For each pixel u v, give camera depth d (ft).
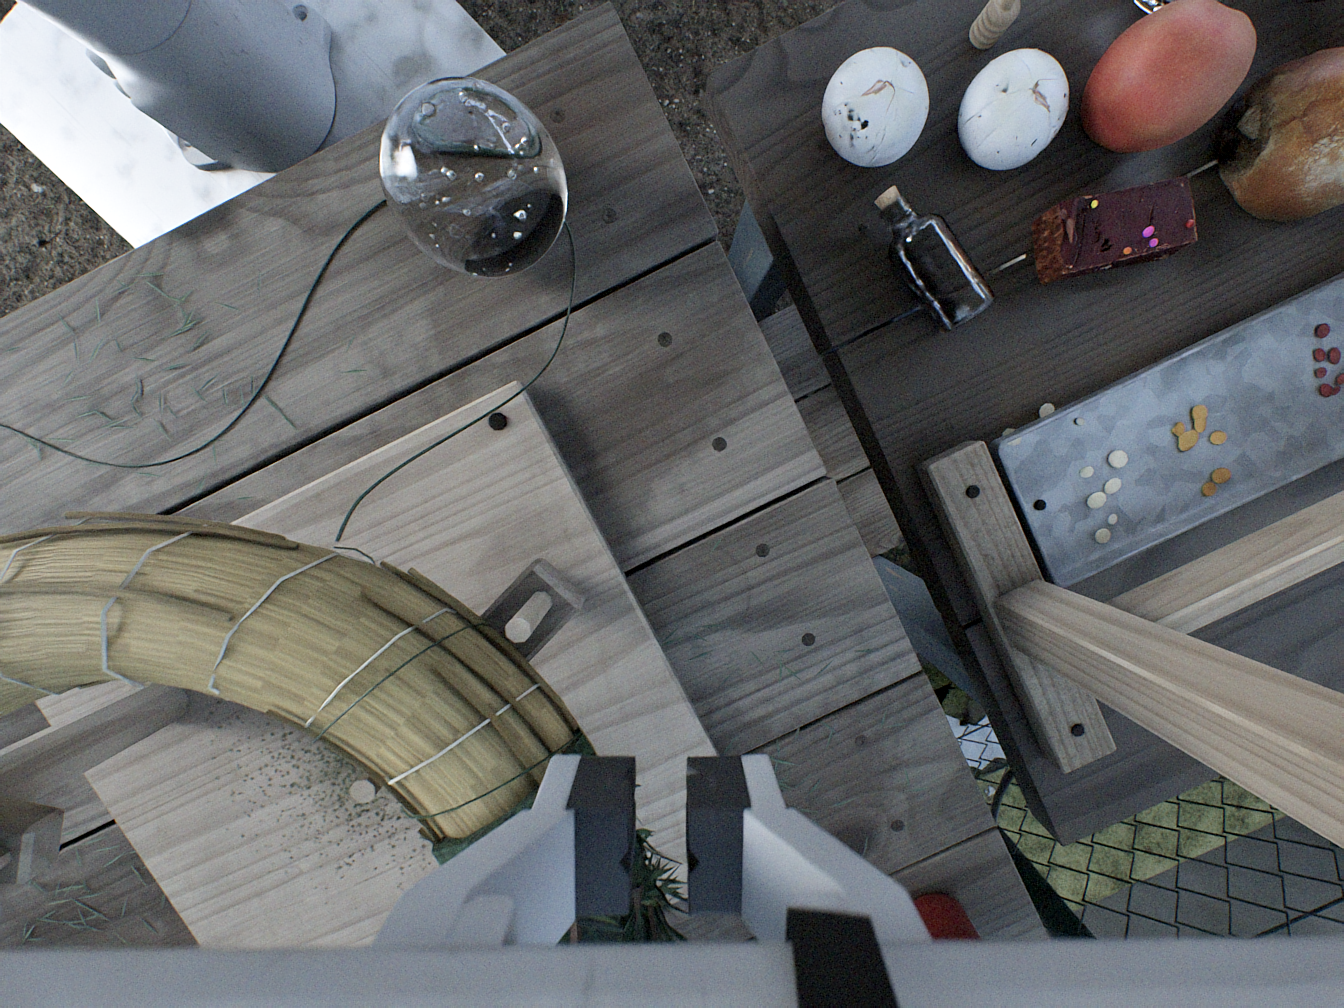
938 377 1.333
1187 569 1.235
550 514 0.983
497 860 0.235
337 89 1.751
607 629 1.009
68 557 0.492
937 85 1.259
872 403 1.337
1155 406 1.339
